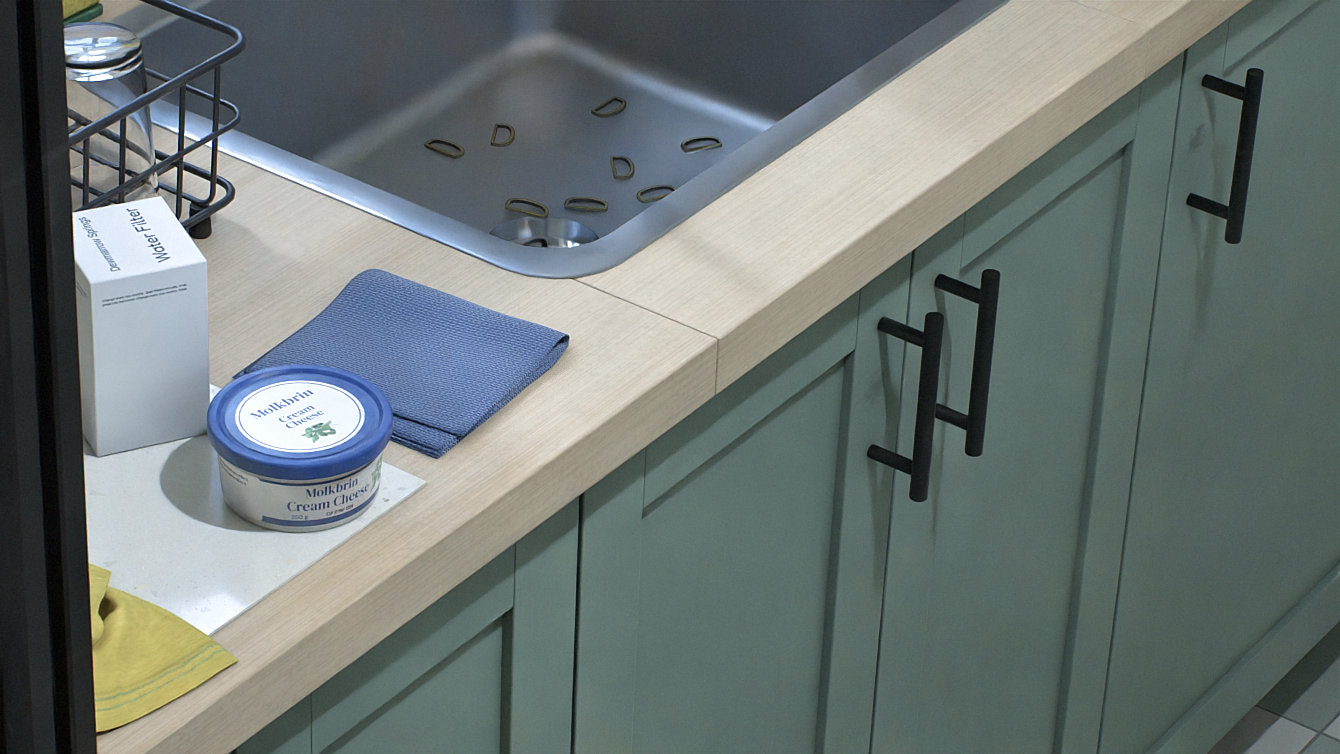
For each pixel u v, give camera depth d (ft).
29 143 4.831
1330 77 9.812
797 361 7.884
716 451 7.730
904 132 8.131
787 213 7.831
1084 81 8.383
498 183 9.003
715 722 8.203
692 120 9.286
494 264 7.616
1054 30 8.543
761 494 8.014
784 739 8.511
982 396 8.336
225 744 6.497
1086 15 8.609
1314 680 11.612
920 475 8.228
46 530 5.144
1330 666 11.674
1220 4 8.842
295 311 7.445
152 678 6.446
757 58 9.212
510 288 7.547
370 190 7.825
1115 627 9.827
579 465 7.154
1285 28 9.459
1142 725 10.301
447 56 9.309
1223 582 10.432
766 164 7.989
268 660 6.524
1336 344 10.517
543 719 7.522
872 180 7.957
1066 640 9.651
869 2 8.956
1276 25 9.339
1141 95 8.828
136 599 6.604
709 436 7.684
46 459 5.080
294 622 6.614
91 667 5.285
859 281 7.831
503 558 7.184
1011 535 9.150
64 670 5.252
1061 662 9.680
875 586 8.561
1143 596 9.911
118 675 6.401
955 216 8.091
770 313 7.564
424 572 6.833
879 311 8.110
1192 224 9.334
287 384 6.933
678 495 7.718
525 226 8.889
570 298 7.525
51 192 4.861
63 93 4.814
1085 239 8.914
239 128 8.732
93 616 6.389
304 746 6.838
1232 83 9.052
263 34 8.698
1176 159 9.119
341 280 7.546
